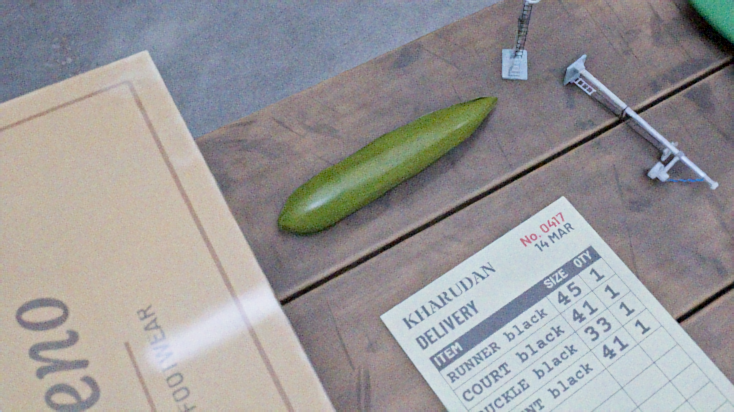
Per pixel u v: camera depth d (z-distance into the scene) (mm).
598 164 588
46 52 1092
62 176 331
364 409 491
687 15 664
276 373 297
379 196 544
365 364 505
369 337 513
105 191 329
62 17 1123
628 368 511
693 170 571
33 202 324
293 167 570
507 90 615
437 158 561
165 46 1110
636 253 555
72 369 293
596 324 524
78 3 1137
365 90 606
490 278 535
